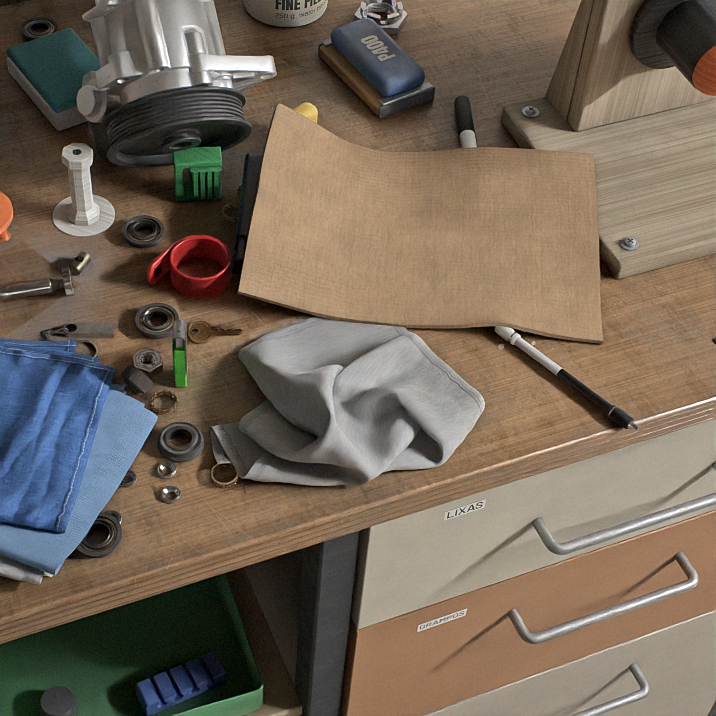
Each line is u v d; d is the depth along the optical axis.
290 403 1.056
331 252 1.188
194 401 1.091
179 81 1.161
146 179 1.251
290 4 1.383
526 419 1.101
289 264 1.163
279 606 1.502
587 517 1.254
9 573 0.966
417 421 1.065
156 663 1.352
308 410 1.045
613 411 1.100
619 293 1.196
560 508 1.222
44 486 1.010
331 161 1.259
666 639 1.532
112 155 1.180
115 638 1.367
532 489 1.179
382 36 1.351
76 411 1.058
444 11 1.442
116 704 1.323
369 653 1.278
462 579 1.246
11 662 1.344
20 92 1.316
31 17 1.391
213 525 1.018
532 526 1.226
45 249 1.187
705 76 1.182
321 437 1.022
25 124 1.288
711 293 1.203
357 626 1.233
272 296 1.142
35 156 1.261
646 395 1.125
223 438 1.061
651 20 1.212
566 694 1.534
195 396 1.095
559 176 1.255
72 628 1.371
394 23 1.406
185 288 1.156
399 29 1.413
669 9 1.211
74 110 1.277
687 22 1.200
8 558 0.973
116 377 1.102
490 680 1.427
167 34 1.160
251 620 1.393
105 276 1.171
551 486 1.188
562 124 1.308
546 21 1.441
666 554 1.375
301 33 1.403
